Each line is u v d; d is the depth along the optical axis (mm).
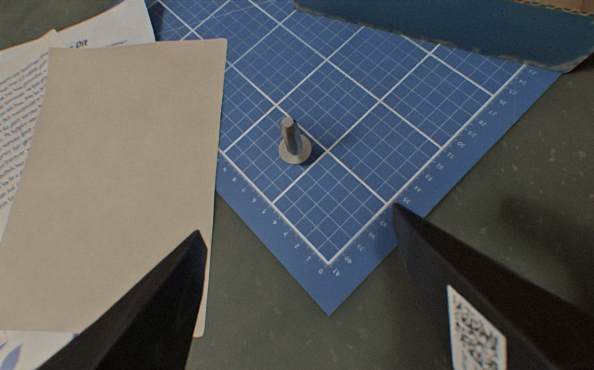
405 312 157
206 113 203
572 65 173
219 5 232
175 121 204
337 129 189
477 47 187
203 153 195
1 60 247
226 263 176
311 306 164
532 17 157
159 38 230
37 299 180
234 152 194
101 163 205
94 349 59
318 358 156
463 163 173
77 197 199
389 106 189
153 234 185
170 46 223
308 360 156
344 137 187
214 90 209
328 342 157
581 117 175
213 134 198
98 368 55
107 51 230
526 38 169
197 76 214
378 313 159
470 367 64
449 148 177
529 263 156
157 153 201
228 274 174
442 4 170
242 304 168
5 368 173
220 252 178
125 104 214
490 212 166
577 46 162
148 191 194
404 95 190
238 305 168
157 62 221
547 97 181
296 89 201
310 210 176
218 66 214
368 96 193
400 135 183
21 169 210
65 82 228
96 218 193
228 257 177
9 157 214
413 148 179
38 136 217
